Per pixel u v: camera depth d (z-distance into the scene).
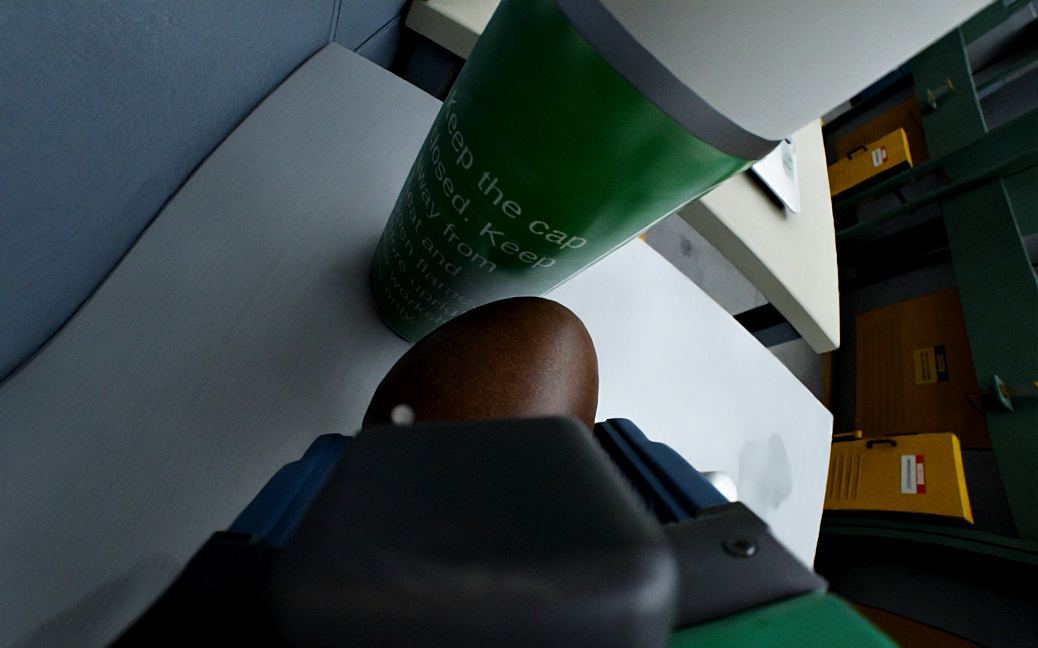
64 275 0.131
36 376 0.128
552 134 0.076
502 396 0.096
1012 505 1.031
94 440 0.132
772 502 0.296
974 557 1.276
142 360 0.146
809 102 0.056
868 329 2.048
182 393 0.152
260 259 0.178
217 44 0.140
